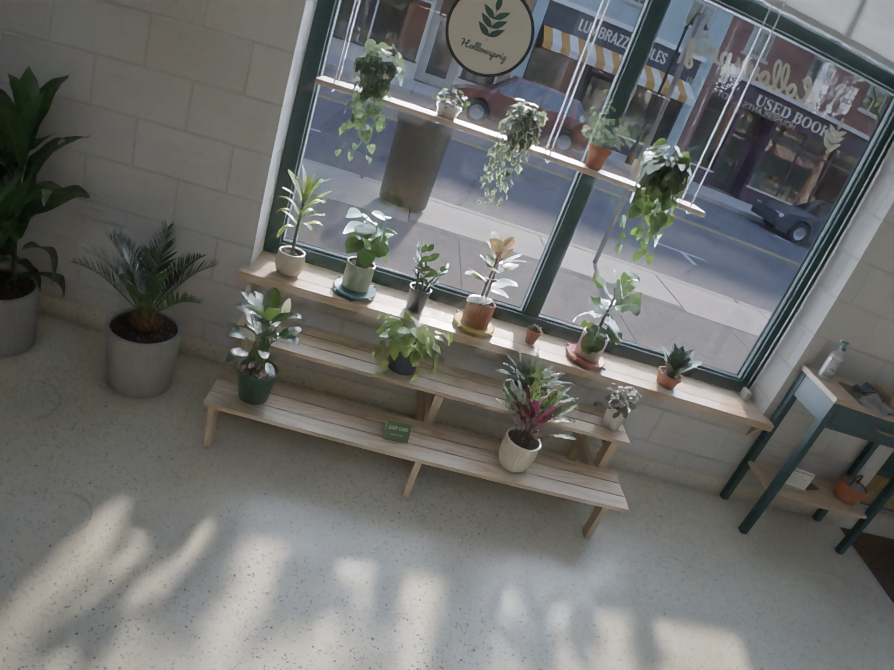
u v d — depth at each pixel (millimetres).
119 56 2164
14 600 1512
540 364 2613
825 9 2242
